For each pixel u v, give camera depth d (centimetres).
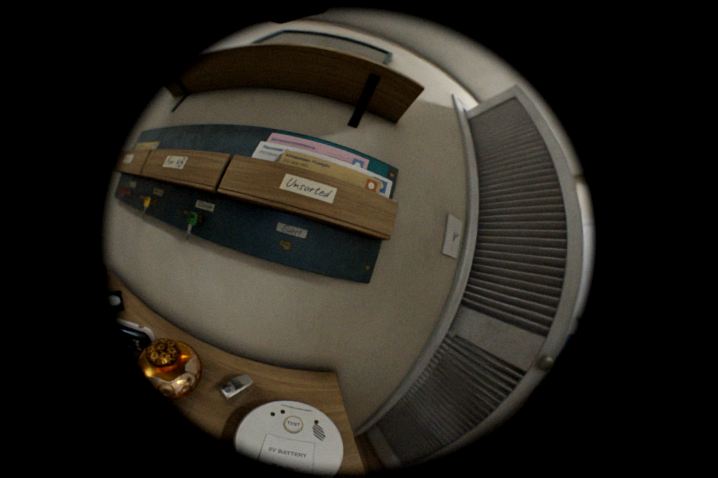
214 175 13.0
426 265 27.8
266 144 16.3
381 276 25.1
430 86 30.7
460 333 28.1
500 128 22.5
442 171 29.1
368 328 24.9
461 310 31.2
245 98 16.3
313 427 6.7
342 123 22.4
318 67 12.8
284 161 16.7
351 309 23.9
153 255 12.7
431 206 27.9
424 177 27.4
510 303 19.3
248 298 19.4
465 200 31.7
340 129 22.4
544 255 13.5
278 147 16.8
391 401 27.3
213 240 16.7
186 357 7.5
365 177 19.7
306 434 5.5
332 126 21.9
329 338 23.0
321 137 21.6
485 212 32.0
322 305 22.6
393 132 25.3
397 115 22.6
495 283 25.5
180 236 15.3
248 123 17.6
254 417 5.6
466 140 31.5
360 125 23.3
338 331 23.4
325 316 22.8
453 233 30.1
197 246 16.6
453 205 30.1
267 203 15.4
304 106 20.2
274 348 20.4
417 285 27.4
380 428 25.8
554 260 10.5
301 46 7.7
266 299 20.2
